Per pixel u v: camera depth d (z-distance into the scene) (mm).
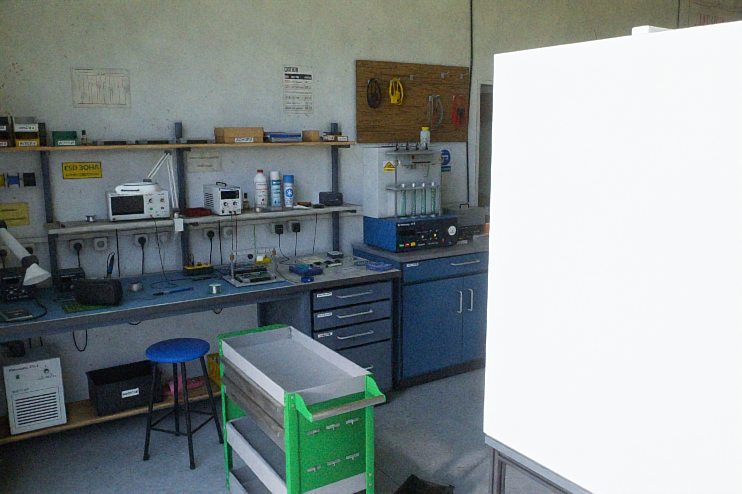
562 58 1389
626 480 1353
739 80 1077
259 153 3938
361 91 4243
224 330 3982
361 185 4370
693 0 6095
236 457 3266
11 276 2995
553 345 1492
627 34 5644
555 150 1431
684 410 1224
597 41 1309
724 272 1133
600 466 1408
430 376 4244
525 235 1534
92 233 3463
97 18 3336
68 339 3490
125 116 3485
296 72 3991
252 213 3641
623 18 5585
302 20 3963
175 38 3567
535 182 1490
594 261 1371
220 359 2682
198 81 3672
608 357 1363
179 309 3029
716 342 1157
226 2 3692
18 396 3077
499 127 1571
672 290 1222
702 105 1136
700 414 1196
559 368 1483
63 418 3206
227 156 3831
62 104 3307
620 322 1329
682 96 1167
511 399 1629
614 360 1351
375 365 3754
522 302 1563
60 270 3268
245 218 3950
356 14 4160
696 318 1186
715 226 1139
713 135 1125
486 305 4346
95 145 3274
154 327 3740
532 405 1568
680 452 1239
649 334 1274
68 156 3359
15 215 3261
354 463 2357
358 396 2323
